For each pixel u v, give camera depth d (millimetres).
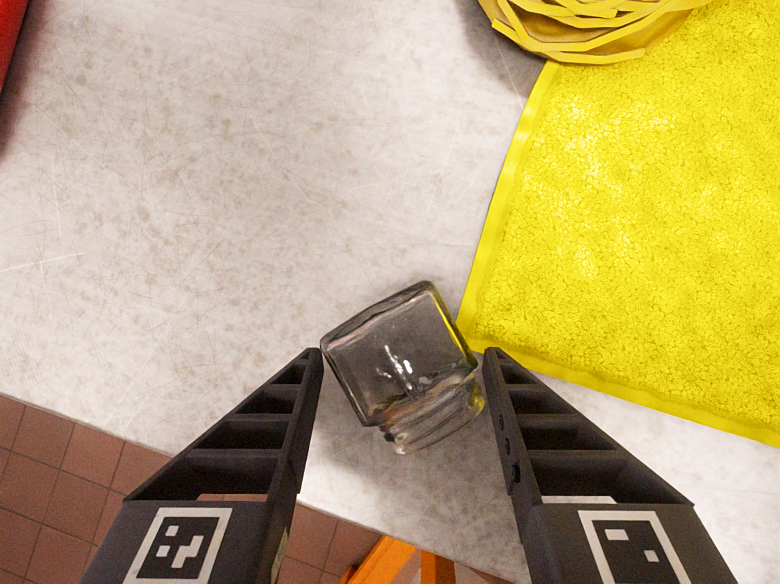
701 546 93
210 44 203
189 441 195
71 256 204
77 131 207
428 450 186
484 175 189
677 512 100
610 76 182
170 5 205
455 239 189
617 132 181
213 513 101
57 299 204
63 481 1172
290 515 117
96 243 203
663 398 175
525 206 183
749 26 171
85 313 202
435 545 184
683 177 176
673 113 176
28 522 1176
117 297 201
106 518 1157
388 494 187
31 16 212
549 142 183
